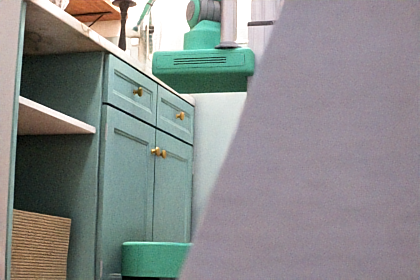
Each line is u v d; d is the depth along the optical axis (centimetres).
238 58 263.0
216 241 43.8
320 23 45.9
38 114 236.9
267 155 44.6
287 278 43.6
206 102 358.6
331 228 44.1
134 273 255.4
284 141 44.8
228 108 355.4
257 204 44.2
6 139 131.5
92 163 266.0
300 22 45.8
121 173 281.1
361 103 45.2
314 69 45.4
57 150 270.3
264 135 44.8
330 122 45.0
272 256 43.8
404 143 44.9
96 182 264.8
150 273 253.5
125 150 284.9
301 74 45.4
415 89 45.4
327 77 45.4
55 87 274.1
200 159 355.3
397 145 44.9
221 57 264.4
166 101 325.0
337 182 44.5
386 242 44.1
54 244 249.8
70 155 268.7
